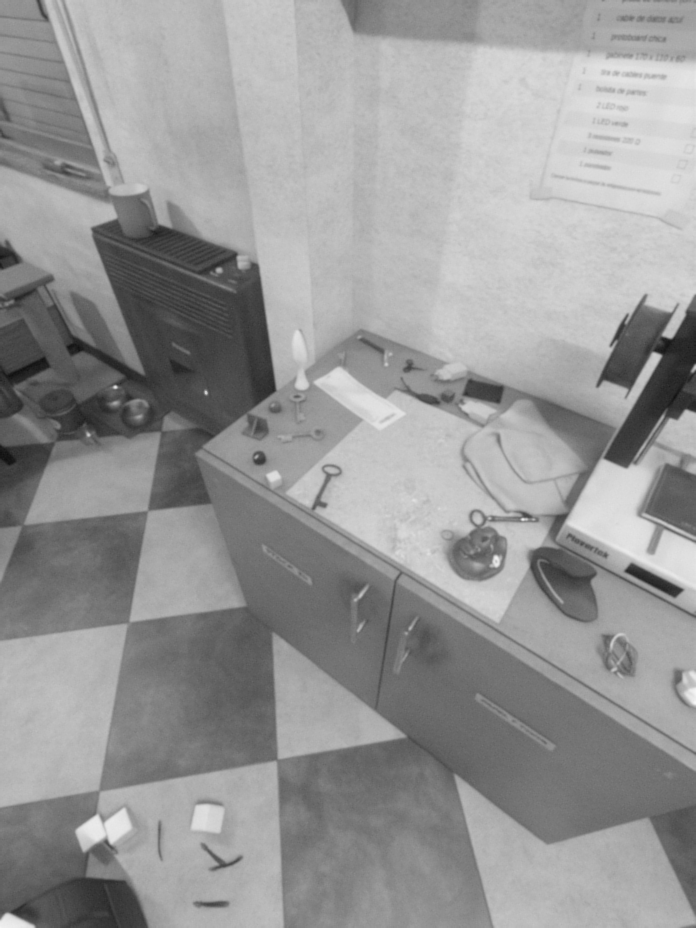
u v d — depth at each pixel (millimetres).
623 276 774
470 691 783
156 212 1404
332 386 1023
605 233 753
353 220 1016
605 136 680
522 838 1090
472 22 695
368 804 1133
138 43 1077
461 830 1100
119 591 1511
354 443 900
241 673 1339
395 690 1008
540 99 701
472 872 1049
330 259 1012
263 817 1116
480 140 780
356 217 1007
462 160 815
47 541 1640
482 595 686
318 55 758
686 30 575
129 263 1338
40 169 1582
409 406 974
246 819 1113
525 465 844
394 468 856
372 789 1153
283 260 1003
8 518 1707
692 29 572
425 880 1040
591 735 635
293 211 910
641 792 646
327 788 1155
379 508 794
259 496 824
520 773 866
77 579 1540
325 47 762
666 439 892
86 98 1274
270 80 778
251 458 877
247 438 913
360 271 1085
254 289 1187
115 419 2063
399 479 838
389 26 761
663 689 602
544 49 665
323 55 766
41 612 1463
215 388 1480
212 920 997
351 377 1042
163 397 1757
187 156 1194
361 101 857
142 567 1571
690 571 647
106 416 2076
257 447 897
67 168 1540
